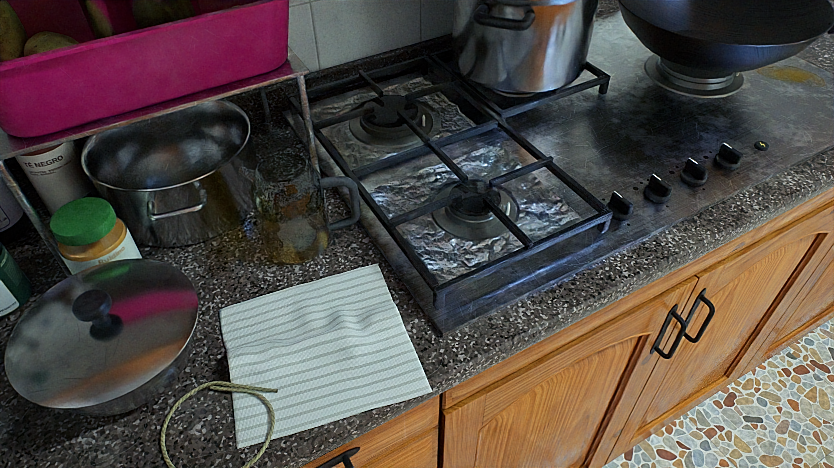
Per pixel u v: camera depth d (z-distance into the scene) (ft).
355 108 3.158
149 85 1.977
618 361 3.080
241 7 1.940
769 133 2.943
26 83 1.767
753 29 3.312
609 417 3.672
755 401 5.130
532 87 2.940
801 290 4.087
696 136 2.934
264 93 3.009
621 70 3.406
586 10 2.758
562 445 3.536
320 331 2.126
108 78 1.886
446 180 2.706
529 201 2.585
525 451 3.240
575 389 3.012
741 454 4.794
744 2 3.388
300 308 2.211
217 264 2.393
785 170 2.771
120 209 2.342
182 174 2.788
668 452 4.814
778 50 2.727
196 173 2.792
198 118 2.787
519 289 2.243
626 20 3.086
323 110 3.114
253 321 2.180
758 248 3.040
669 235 2.476
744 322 3.897
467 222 2.451
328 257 2.412
